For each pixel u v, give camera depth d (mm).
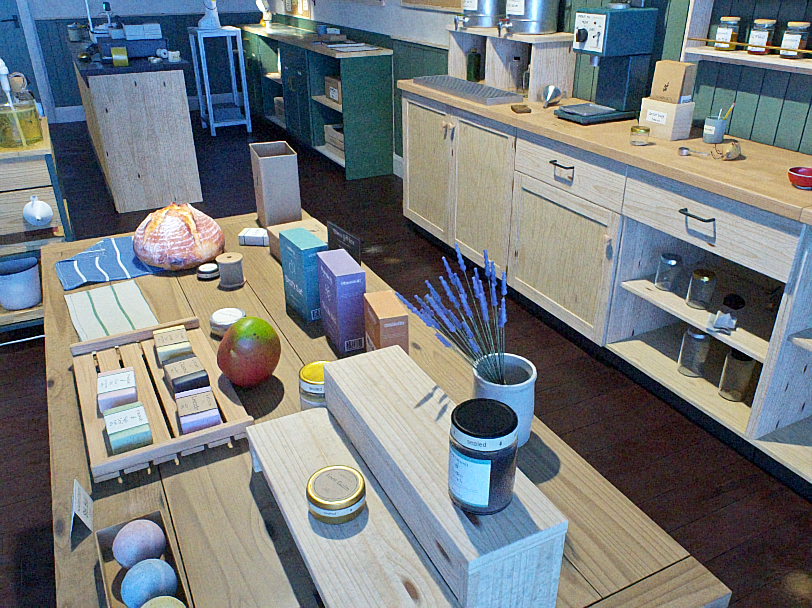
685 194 2158
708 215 2095
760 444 2129
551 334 3003
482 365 1014
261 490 926
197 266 1612
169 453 958
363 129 5039
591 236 2620
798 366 2086
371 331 1153
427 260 3755
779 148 2347
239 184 5066
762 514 2021
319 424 943
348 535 760
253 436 920
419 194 3880
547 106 3051
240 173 5332
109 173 4382
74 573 801
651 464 2224
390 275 3578
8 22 6626
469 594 658
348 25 5527
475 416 675
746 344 2151
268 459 877
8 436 2375
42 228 2730
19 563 1871
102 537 820
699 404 2323
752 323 2275
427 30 4407
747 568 1841
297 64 5539
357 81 4866
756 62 2345
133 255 1669
